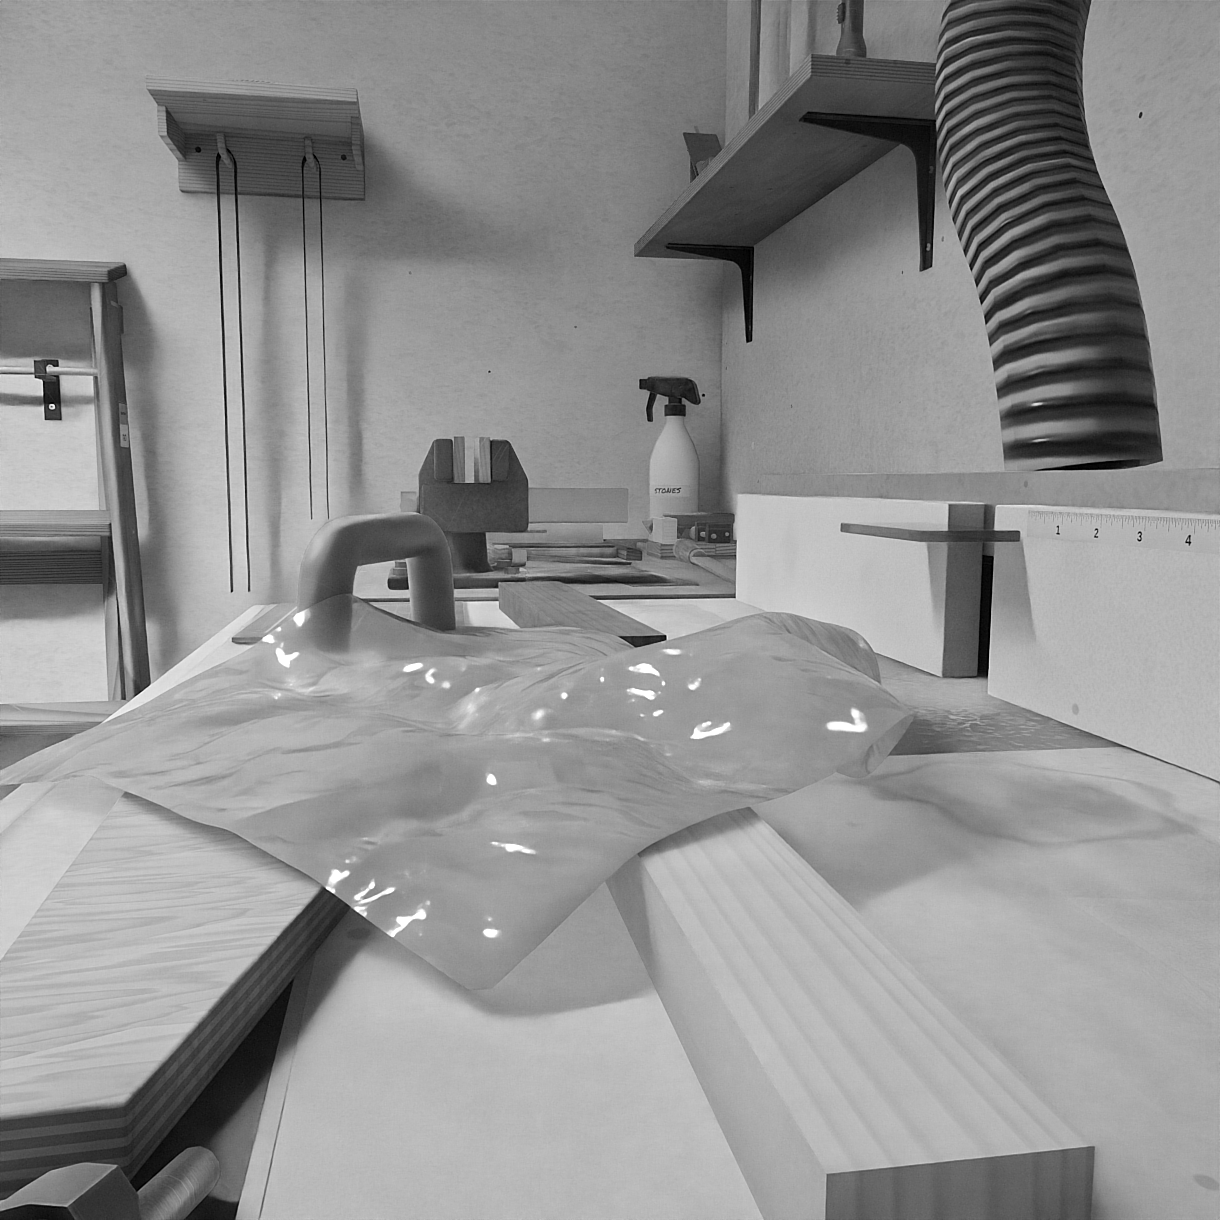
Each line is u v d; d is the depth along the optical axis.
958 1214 0.125
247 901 0.221
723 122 1.807
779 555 0.783
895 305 1.180
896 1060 0.146
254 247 1.708
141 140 1.664
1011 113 0.514
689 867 0.218
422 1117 0.168
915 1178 0.124
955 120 0.535
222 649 0.626
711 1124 0.166
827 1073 0.143
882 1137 0.129
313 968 0.218
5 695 1.721
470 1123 0.166
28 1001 0.178
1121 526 0.402
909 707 0.475
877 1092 0.138
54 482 1.698
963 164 0.530
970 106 0.526
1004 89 0.517
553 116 1.761
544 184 1.771
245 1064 0.182
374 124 1.717
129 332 1.692
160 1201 0.130
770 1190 0.142
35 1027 0.170
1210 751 0.359
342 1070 0.181
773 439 1.589
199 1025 0.172
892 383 1.190
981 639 0.563
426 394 1.777
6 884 0.263
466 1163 0.156
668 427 1.761
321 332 1.739
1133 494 0.426
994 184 0.514
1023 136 0.510
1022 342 0.504
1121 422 0.486
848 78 0.972
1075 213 0.497
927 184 1.095
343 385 1.753
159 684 0.518
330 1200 0.148
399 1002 0.204
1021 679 0.471
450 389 1.782
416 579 0.572
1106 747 0.406
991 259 0.516
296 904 0.219
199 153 1.663
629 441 1.841
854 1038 0.152
